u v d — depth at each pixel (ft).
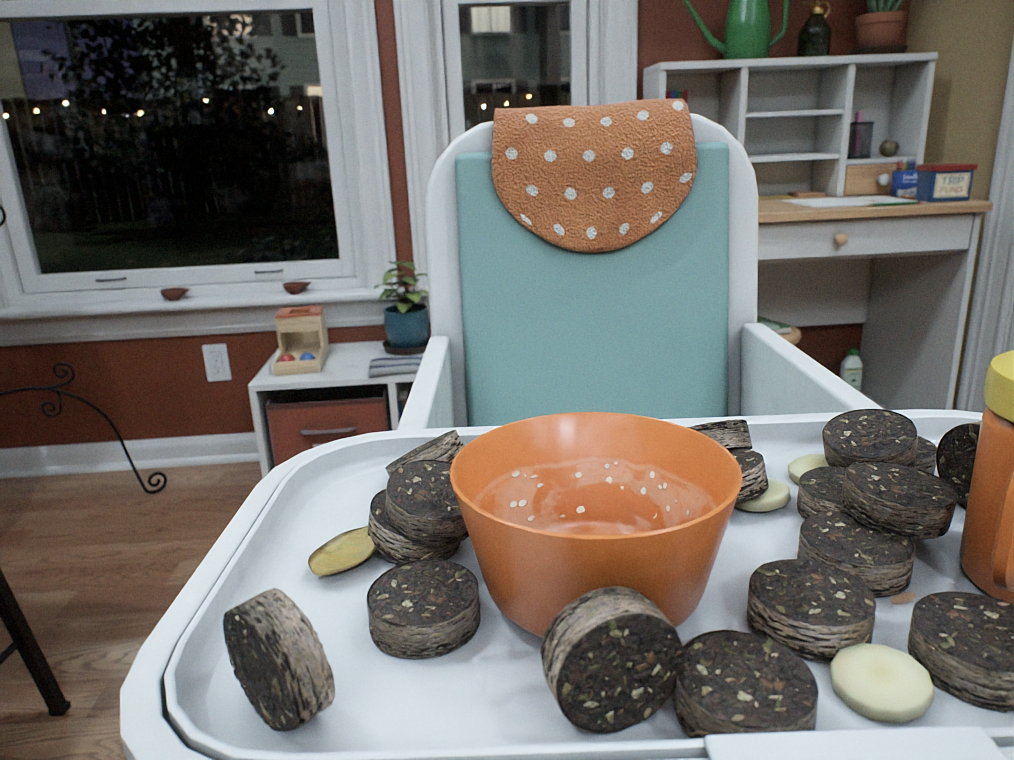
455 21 6.609
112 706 4.218
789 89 6.736
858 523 1.056
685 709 0.757
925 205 5.665
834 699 0.806
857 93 6.793
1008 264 6.302
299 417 6.165
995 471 0.926
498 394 2.523
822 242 5.761
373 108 6.578
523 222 2.417
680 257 2.453
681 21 6.607
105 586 5.399
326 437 6.237
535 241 2.445
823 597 0.895
